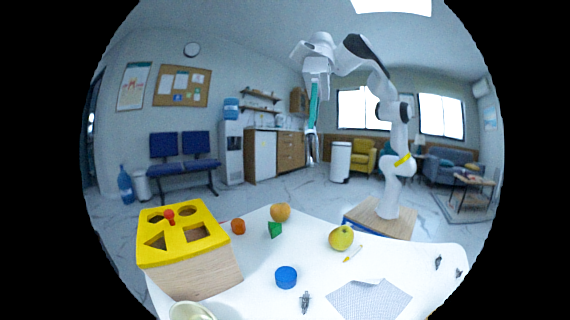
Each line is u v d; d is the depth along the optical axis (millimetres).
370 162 2192
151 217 132
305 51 276
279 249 277
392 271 150
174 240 108
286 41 1933
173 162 1263
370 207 787
